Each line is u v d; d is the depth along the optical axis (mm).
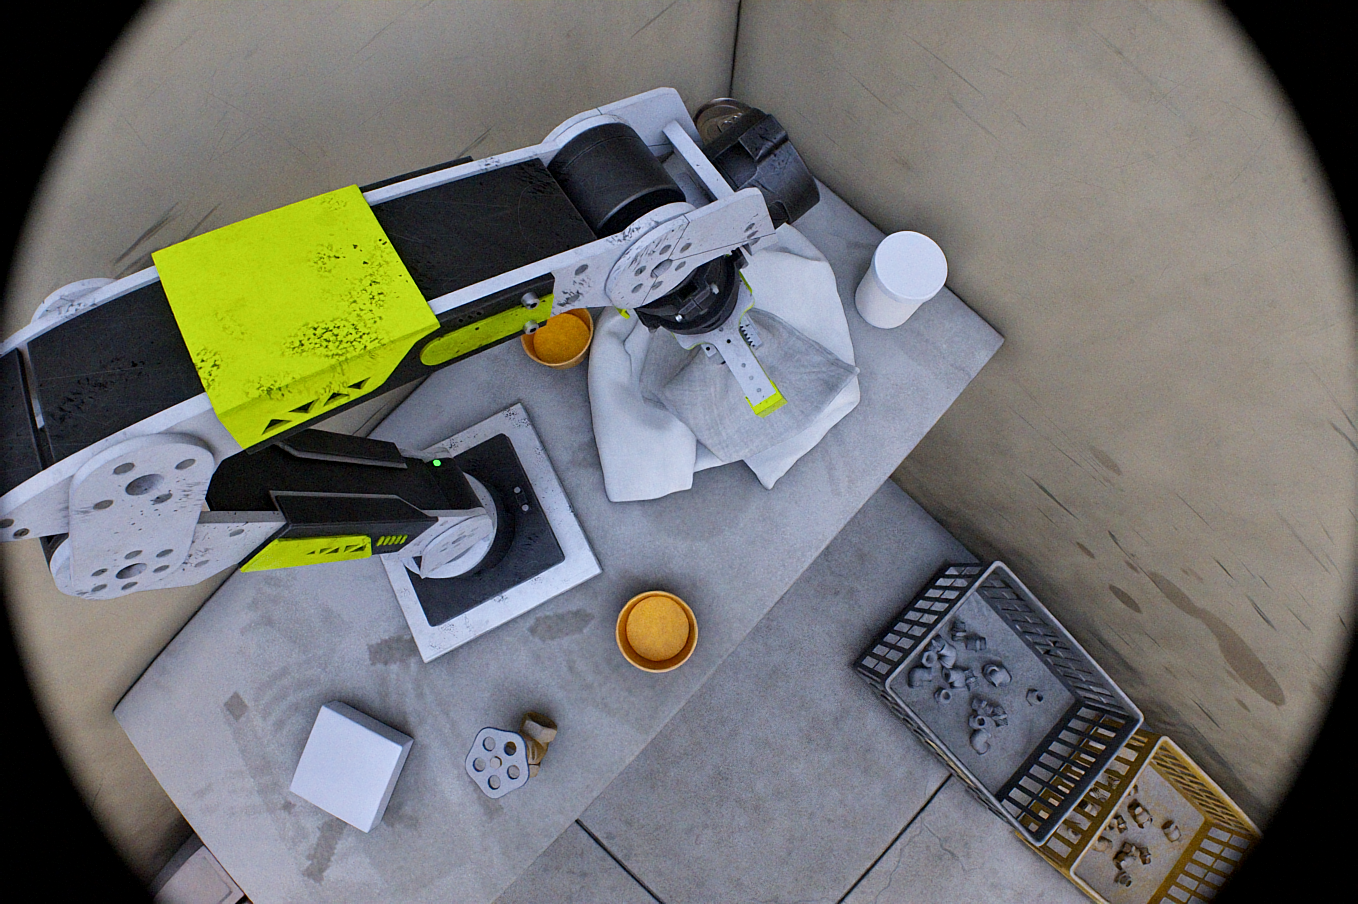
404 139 400
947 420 895
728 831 1113
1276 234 349
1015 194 508
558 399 636
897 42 477
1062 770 1119
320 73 316
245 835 543
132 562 200
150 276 178
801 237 658
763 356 603
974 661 1174
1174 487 615
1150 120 368
